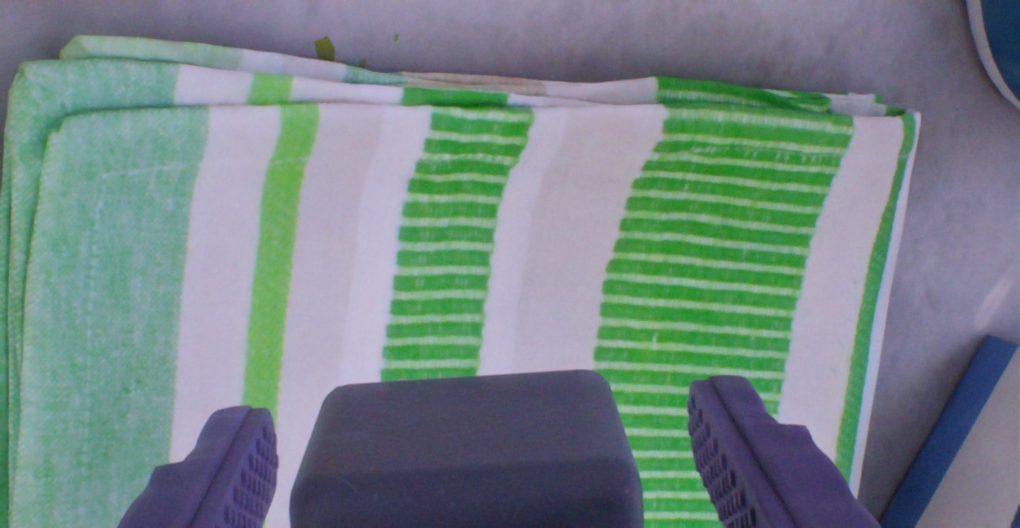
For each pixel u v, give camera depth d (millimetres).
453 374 348
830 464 222
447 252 339
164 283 307
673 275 372
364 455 138
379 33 331
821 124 367
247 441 253
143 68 290
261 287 319
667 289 372
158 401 312
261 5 316
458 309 344
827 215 383
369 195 327
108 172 288
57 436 295
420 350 343
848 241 386
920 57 415
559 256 357
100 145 284
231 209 311
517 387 157
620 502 131
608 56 363
